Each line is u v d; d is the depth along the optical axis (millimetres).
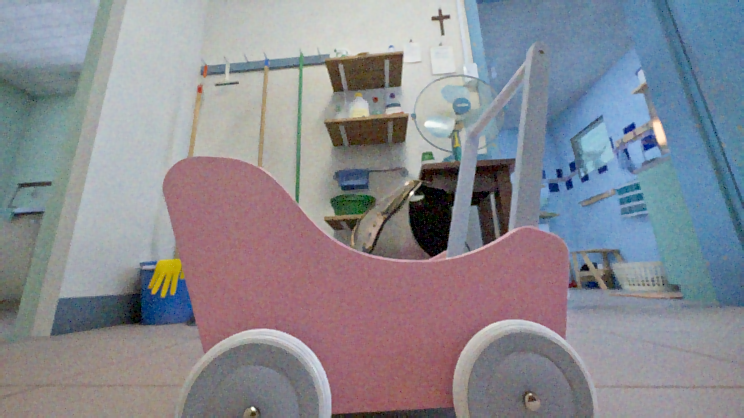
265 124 1653
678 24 1482
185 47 1689
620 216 3070
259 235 261
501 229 1082
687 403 330
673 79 1503
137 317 1277
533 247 271
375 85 1610
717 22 1413
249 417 199
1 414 353
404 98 1609
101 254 1129
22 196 3000
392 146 1542
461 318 251
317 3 1844
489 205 1292
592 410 215
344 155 1556
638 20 1685
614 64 3052
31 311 971
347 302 250
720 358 497
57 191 1082
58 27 2461
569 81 3330
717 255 1342
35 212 2369
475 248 1368
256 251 257
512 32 2641
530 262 267
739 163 1262
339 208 1265
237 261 254
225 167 276
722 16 1412
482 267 264
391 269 259
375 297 252
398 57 1413
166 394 403
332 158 1558
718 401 333
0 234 2352
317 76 1702
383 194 1479
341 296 251
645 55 1652
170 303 1175
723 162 1319
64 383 464
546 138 4186
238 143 1638
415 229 939
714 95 1348
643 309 1201
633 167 2883
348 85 1604
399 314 250
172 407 359
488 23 2539
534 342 225
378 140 1516
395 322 248
